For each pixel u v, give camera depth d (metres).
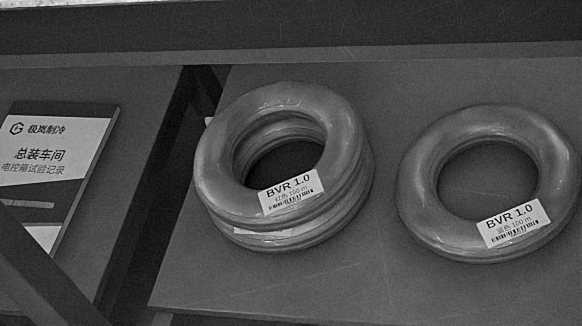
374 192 1.225
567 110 1.217
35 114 1.465
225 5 0.529
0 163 1.424
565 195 1.099
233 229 1.202
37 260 0.957
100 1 0.553
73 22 0.570
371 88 1.327
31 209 1.353
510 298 1.089
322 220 1.172
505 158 1.200
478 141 1.199
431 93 1.293
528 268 1.104
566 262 1.096
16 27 0.586
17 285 0.951
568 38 0.492
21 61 0.672
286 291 1.175
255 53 0.610
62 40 0.586
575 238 1.110
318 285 1.168
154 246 1.488
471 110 1.201
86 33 0.575
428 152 1.183
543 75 1.259
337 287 1.159
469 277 1.118
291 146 1.306
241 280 1.202
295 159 1.291
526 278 1.098
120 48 0.579
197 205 1.291
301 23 0.527
